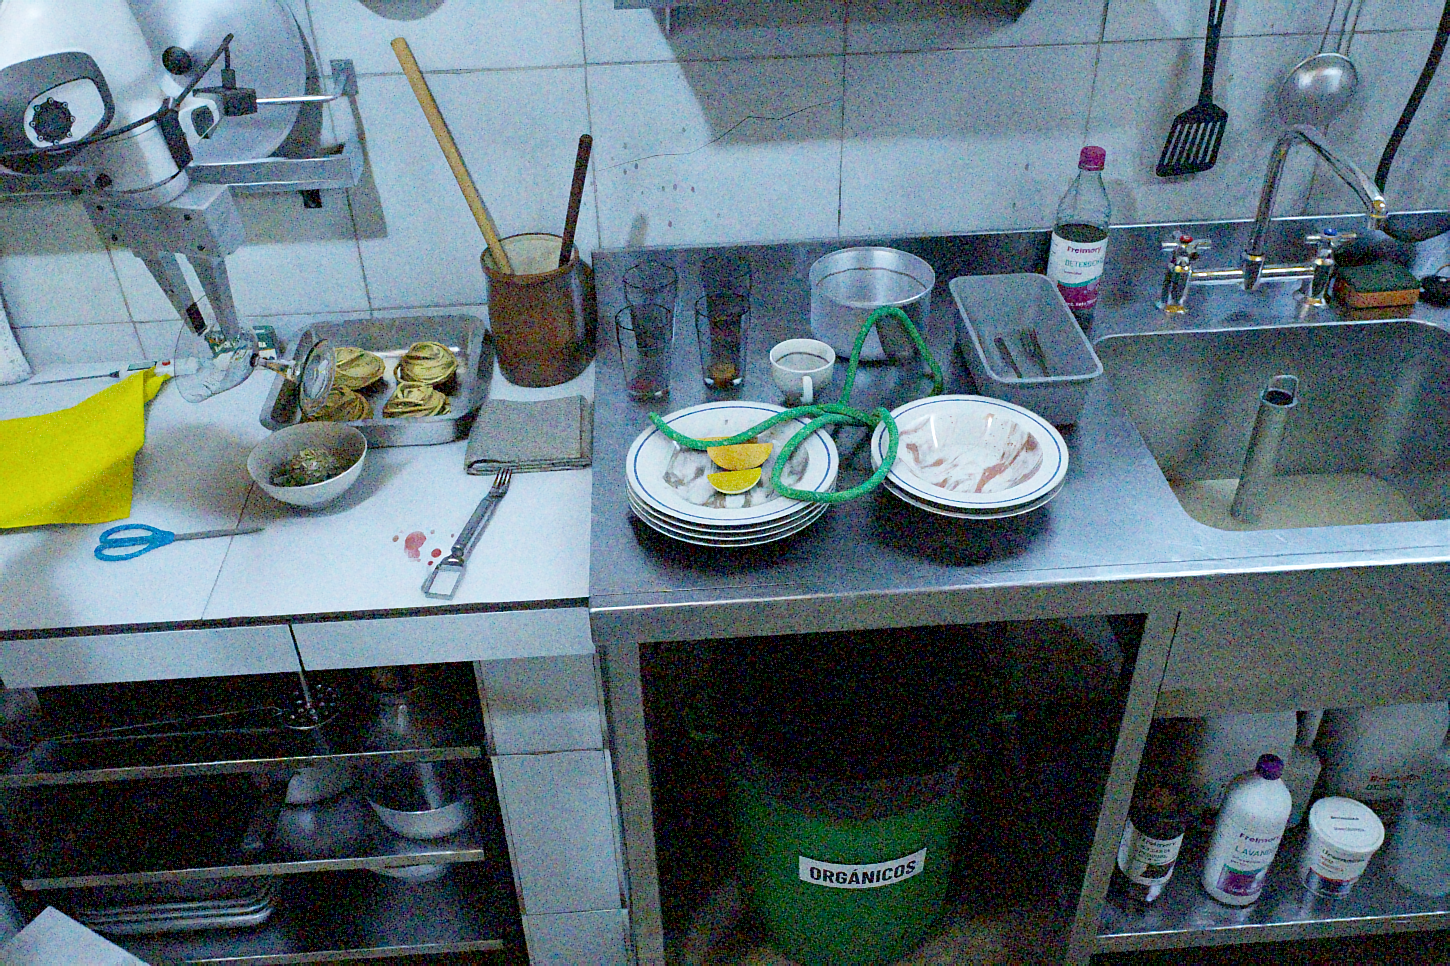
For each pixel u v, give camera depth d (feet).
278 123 5.258
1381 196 4.777
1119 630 5.541
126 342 5.974
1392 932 5.978
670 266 5.870
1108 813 5.307
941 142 5.644
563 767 5.349
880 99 5.512
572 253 5.645
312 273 5.827
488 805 5.679
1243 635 4.751
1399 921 5.932
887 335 5.093
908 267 5.806
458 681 5.768
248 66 5.127
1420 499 5.979
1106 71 5.502
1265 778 5.558
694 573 4.504
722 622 4.415
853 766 7.121
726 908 6.744
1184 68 5.515
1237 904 5.944
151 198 3.717
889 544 4.609
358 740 5.498
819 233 5.867
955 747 6.438
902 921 6.225
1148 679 4.845
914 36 5.358
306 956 6.259
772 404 5.043
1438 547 4.512
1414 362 5.897
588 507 5.042
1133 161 5.756
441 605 4.603
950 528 4.674
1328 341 5.846
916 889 6.101
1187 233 5.936
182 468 5.315
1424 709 5.902
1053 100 5.562
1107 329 5.795
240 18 5.056
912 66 5.435
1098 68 5.492
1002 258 5.953
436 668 5.671
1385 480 6.225
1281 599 4.518
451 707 5.641
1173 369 5.880
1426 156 5.830
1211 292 6.049
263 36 5.097
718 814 7.238
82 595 4.685
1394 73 5.586
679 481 4.741
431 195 5.641
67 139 3.334
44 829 6.020
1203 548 4.551
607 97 5.431
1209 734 5.956
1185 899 5.998
